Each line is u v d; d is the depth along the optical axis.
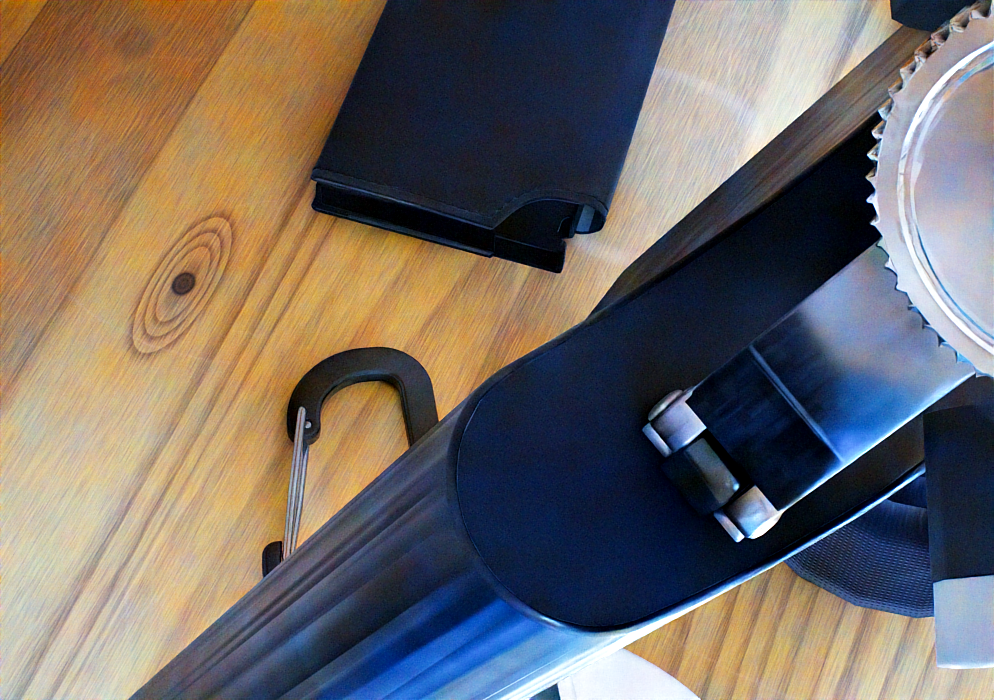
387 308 0.525
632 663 0.438
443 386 0.514
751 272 0.142
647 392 0.136
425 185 0.527
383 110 0.539
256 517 0.493
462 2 0.559
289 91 0.559
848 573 0.480
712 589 0.133
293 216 0.538
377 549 0.139
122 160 0.544
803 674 0.478
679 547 0.133
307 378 0.505
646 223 0.542
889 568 0.473
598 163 0.534
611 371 0.135
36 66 0.559
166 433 0.503
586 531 0.131
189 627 0.477
